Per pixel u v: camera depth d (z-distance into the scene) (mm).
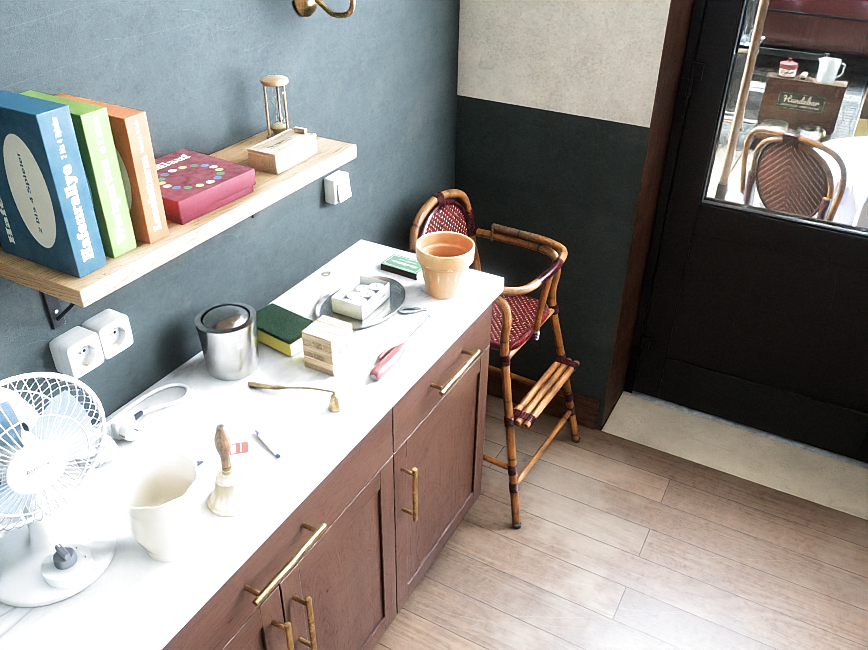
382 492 1709
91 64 1254
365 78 1959
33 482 1030
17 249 1158
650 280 2715
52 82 1202
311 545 1479
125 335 1417
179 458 1207
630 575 2250
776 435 2776
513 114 2373
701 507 2481
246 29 1542
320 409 1517
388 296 1869
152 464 1207
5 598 1121
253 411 1509
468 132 2478
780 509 2478
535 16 2198
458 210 2378
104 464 1378
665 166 2497
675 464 2648
